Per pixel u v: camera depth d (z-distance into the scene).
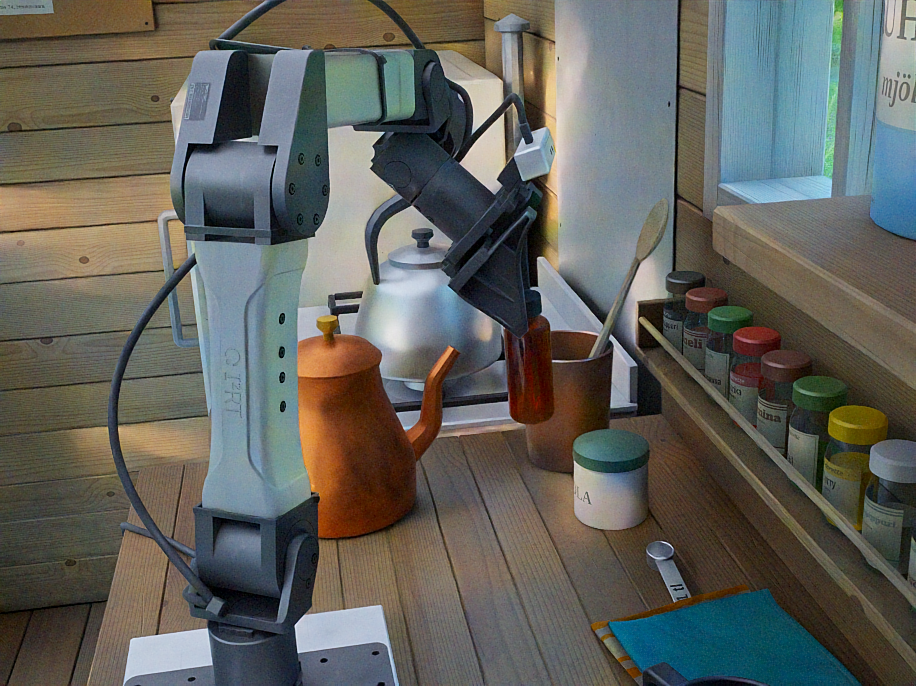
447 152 1.064
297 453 0.830
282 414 0.810
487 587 1.016
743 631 0.922
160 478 1.252
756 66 1.106
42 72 2.268
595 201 1.609
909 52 0.454
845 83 0.878
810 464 0.885
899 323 0.383
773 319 1.045
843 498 0.828
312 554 0.833
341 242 1.869
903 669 0.832
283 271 0.780
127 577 1.059
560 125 1.774
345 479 1.086
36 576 2.614
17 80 2.265
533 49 1.932
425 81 0.967
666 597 0.989
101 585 2.647
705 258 1.205
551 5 1.777
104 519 2.595
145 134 2.337
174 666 0.902
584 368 1.174
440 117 0.994
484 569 1.045
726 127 1.122
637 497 1.097
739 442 0.996
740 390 1.000
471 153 1.855
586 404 1.190
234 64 0.787
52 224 2.366
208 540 0.817
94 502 2.578
